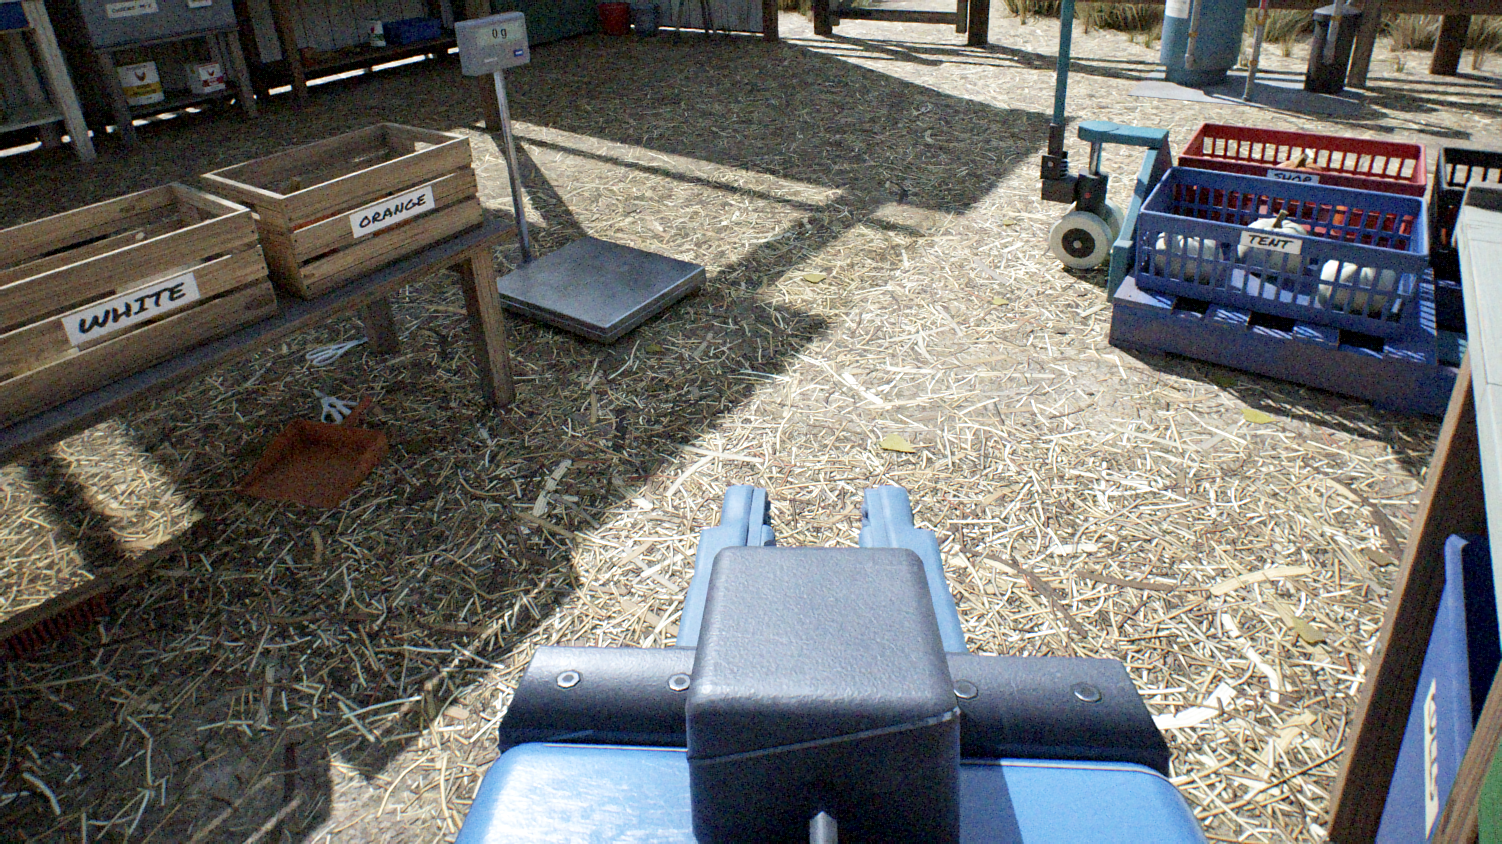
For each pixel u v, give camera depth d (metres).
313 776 1.276
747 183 3.595
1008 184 3.408
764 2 6.481
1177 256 2.155
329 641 1.506
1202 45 4.510
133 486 1.942
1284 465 1.787
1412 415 1.905
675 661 0.139
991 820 0.106
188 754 1.321
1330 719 1.268
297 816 1.222
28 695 1.437
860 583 0.121
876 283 2.670
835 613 0.114
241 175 1.869
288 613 1.570
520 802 0.112
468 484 1.881
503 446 2.002
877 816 0.099
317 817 1.219
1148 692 1.325
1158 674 1.353
